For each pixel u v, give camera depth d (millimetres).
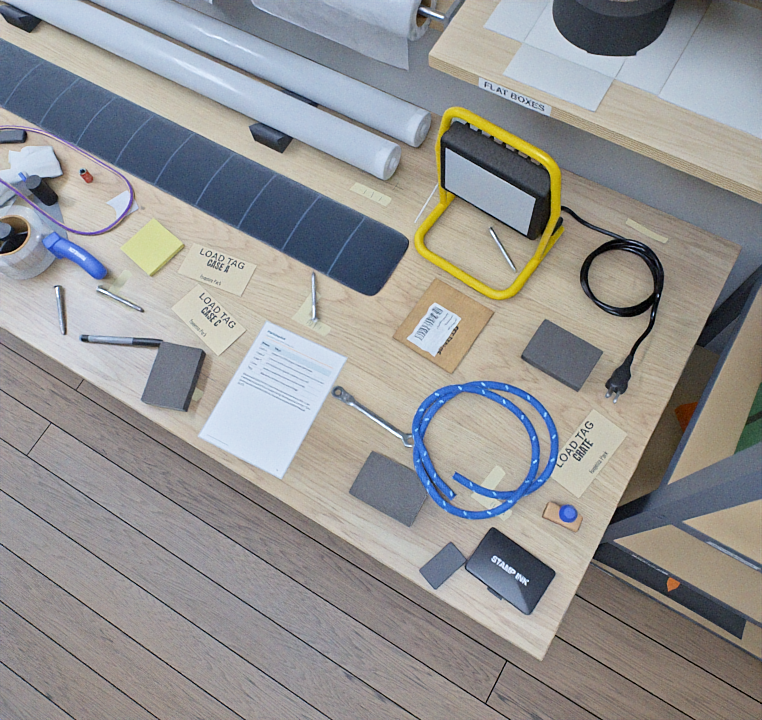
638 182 1073
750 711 1596
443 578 899
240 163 1146
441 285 1049
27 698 1719
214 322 1059
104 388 1037
